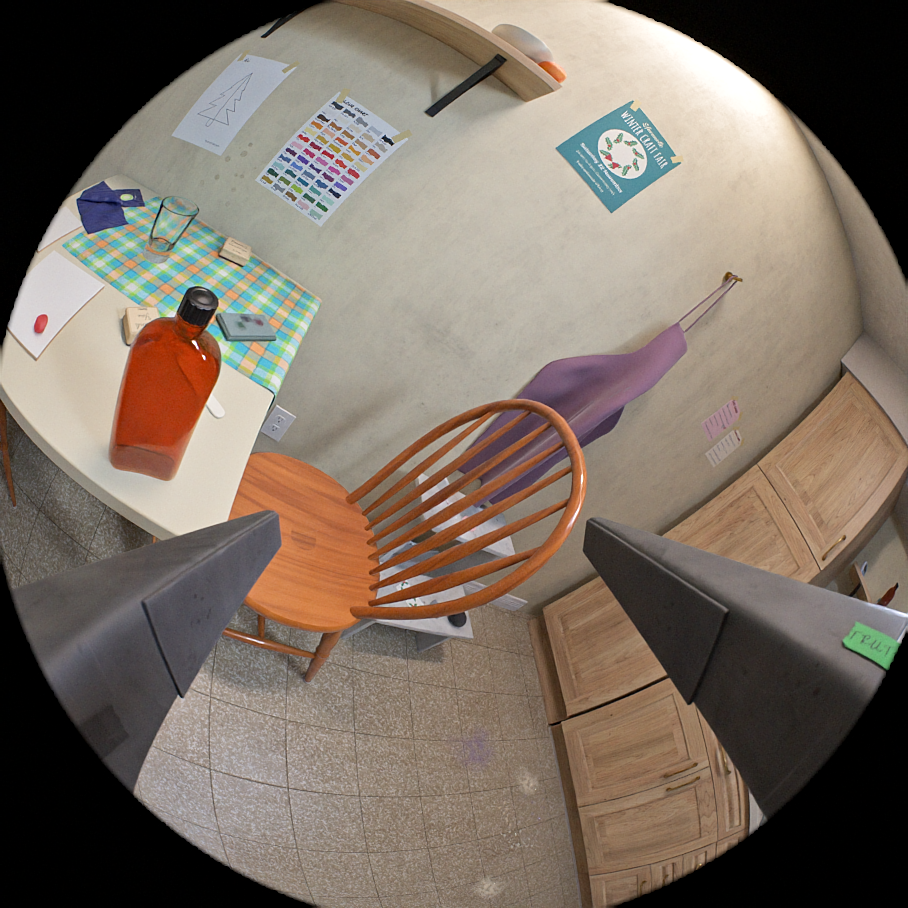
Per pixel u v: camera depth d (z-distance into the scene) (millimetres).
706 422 1290
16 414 174
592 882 724
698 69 421
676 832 727
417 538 1512
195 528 341
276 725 816
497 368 1068
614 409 1014
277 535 116
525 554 680
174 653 52
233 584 82
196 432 407
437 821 874
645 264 890
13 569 332
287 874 390
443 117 614
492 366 1062
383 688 1171
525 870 812
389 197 735
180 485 352
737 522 1373
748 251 846
